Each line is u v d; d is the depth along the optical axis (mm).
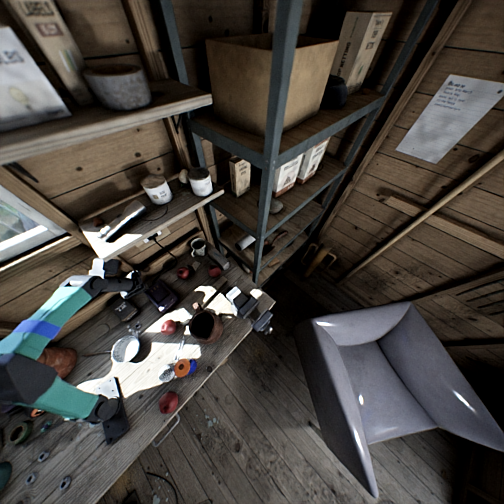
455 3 551
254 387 1339
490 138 657
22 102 272
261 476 1090
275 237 1082
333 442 842
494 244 771
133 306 759
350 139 971
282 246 1093
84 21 356
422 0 585
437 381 831
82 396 472
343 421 727
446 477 1102
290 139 478
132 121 334
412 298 1305
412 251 1106
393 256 1216
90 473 523
